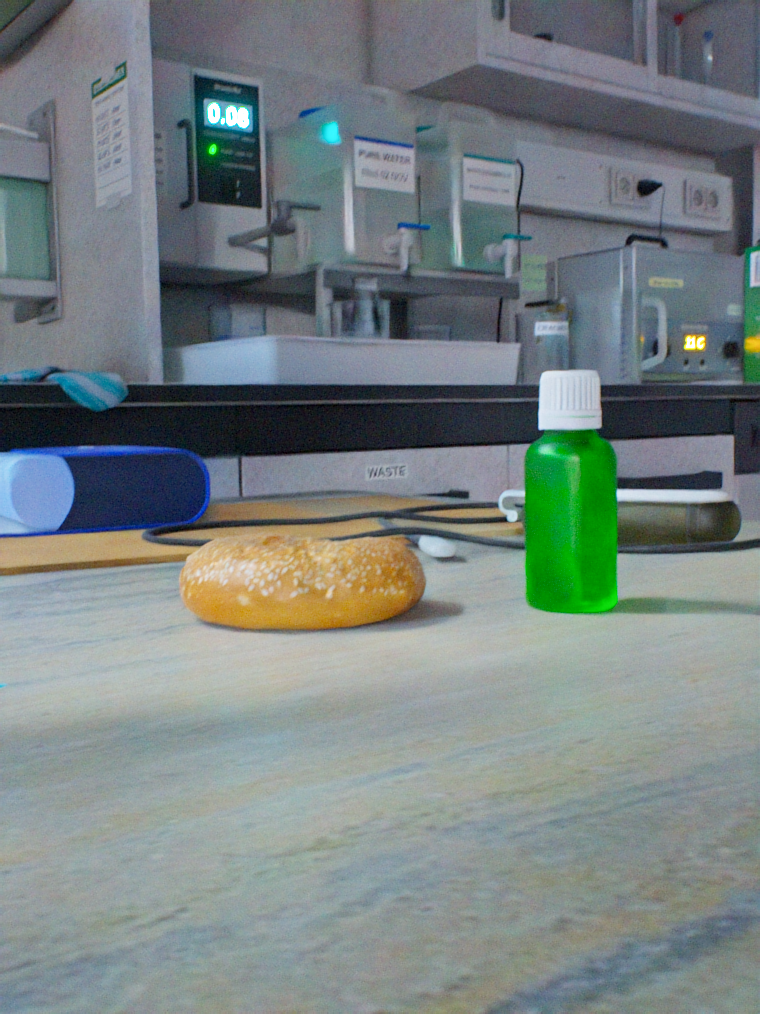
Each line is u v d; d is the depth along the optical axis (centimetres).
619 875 17.0
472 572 49.7
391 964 14.4
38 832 19.2
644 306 182.9
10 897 16.6
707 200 263.5
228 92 172.3
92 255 137.2
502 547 57.6
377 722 25.7
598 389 39.4
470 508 77.7
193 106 169.1
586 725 25.1
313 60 218.5
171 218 166.7
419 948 14.8
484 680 29.5
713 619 37.4
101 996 13.7
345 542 38.0
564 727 25.0
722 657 31.7
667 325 186.5
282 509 81.1
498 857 17.7
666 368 187.0
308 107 204.5
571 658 31.9
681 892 16.3
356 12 223.9
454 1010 13.2
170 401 106.7
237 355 120.1
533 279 240.9
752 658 31.4
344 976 14.1
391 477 126.2
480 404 134.8
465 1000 13.4
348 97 209.6
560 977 13.9
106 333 135.4
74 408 104.4
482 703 27.2
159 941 15.1
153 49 185.8
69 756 23.6
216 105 171.2
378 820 19.5
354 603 36.6
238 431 115.1
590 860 17.5
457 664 31.5
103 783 21.8
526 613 39.3
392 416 126.9
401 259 168.8
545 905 16.0
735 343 194.7
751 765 22.0
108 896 16.6
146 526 68.6
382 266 176.1
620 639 34.4
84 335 141.1
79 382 99.6
